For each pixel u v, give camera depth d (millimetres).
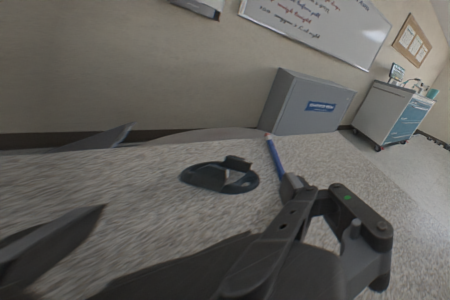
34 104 522
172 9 600
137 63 615
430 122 2958
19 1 429
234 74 844
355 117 1763
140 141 739
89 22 508
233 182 125
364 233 63
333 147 239
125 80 618
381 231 61
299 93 779
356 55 1333
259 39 833
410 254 114
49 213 76
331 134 287
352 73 1434
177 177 114
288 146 202
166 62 663
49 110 546
